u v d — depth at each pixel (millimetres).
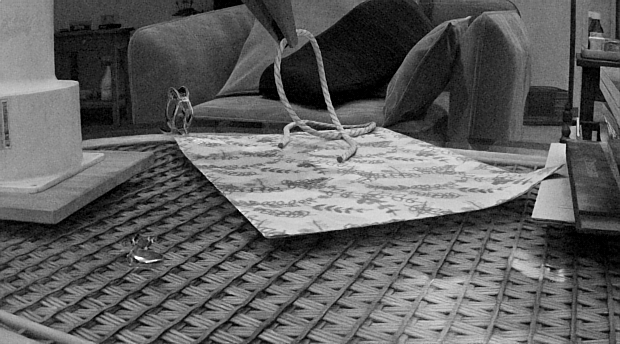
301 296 371
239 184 542
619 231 356
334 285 385
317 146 698
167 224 497
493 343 308
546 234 461
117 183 536
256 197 504
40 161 491
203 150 671
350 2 1869
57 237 449
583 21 4198
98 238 461
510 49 1377
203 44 1838
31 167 486
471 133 1375
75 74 4025
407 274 400
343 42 1724
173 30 1754
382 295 365
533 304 351
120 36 3794
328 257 433
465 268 408
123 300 355
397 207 480
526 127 3897
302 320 342
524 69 1737
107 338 308
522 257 424
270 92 1663
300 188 532
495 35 1333
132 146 785
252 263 410
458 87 1405
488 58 1340
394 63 1682
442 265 411
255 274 400
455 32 1371
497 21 1364
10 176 479
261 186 537
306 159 636
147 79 1653
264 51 1818
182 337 319
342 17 1815
